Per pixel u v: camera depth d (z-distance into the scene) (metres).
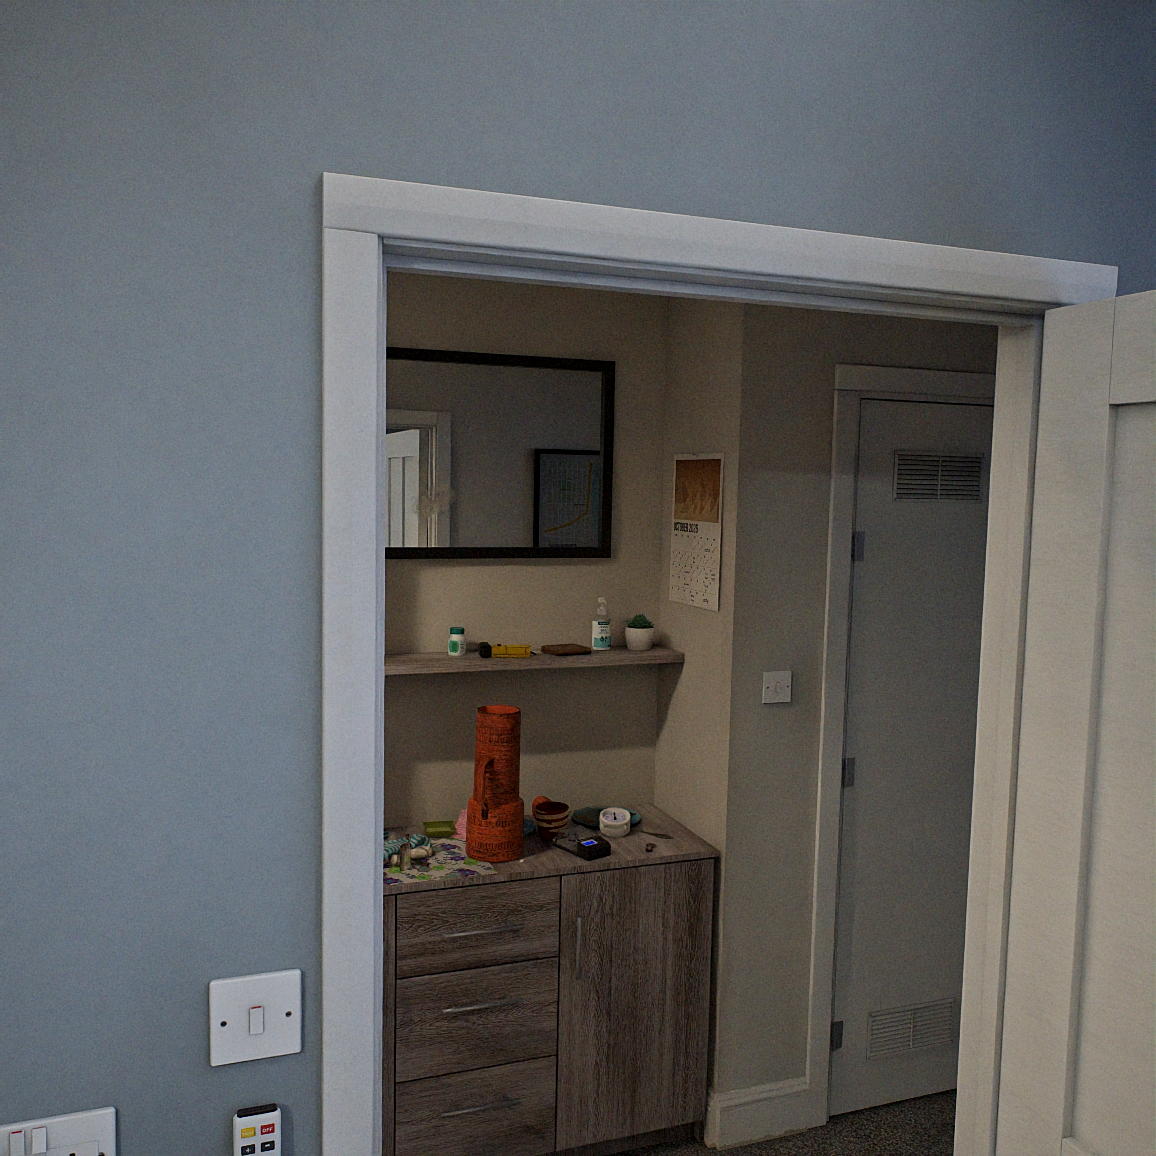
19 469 0.930
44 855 0.965
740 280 1.167
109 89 0.929
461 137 1.038
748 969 2.861
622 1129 2.781
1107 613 1.233
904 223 1.223
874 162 1.202
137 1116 1.013
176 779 0.999
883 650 2.925
